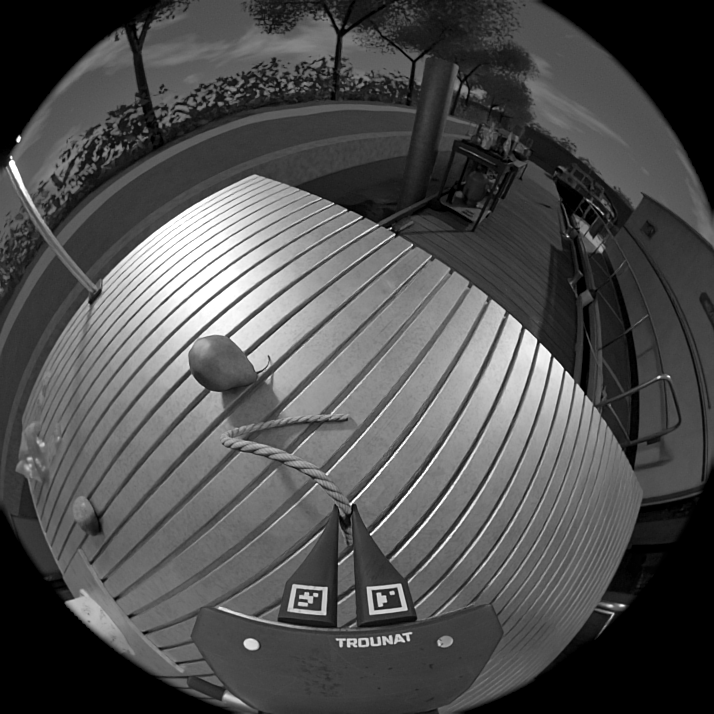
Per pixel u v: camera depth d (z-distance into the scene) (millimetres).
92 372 228
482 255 1602
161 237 403
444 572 148
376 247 380
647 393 703
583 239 2572
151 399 228
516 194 2752
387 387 261
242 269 341
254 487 206
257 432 238
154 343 268
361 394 256
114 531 111
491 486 201
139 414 214
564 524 148
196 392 242
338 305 313
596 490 160
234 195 482
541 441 223
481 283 1430
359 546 85
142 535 128
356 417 243
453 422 253
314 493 200
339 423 239
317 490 202
